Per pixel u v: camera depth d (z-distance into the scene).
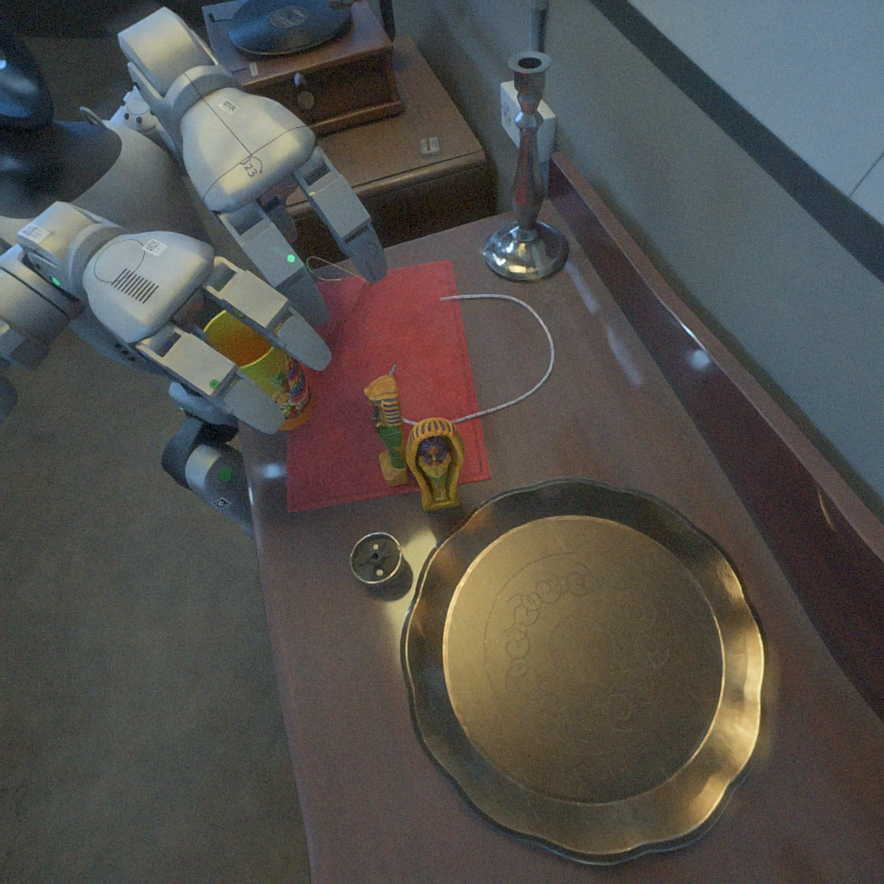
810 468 0.411
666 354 0.578
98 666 1.407
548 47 0.693
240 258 2.119
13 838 1.260
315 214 1.043
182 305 0.367
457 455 0.467
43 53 3.050
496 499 0.518
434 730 0.432
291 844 1.177
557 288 0.676
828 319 0.401
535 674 0.452
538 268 0.679
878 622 0.386
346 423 0.606
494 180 1.129
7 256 0.393
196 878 1.171
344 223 0.373
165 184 0.603
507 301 0.673
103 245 0.364
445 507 0.546
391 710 0.465
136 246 0.357
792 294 0.430
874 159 0.338
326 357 0.395
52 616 1.486
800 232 0.400
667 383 0.595
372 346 0.655
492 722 0.438
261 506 0.570
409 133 1.100
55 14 3.063
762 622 0.468
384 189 1.043
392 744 0.451
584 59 0.618
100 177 0.548
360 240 0.389
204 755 1.281
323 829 0.424
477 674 0.456
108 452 1.738
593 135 0.664
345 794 0.435
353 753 0.450
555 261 0.683
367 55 1.007
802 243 0.402
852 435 0.413
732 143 0.438
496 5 0.808
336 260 1.146
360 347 0.657
